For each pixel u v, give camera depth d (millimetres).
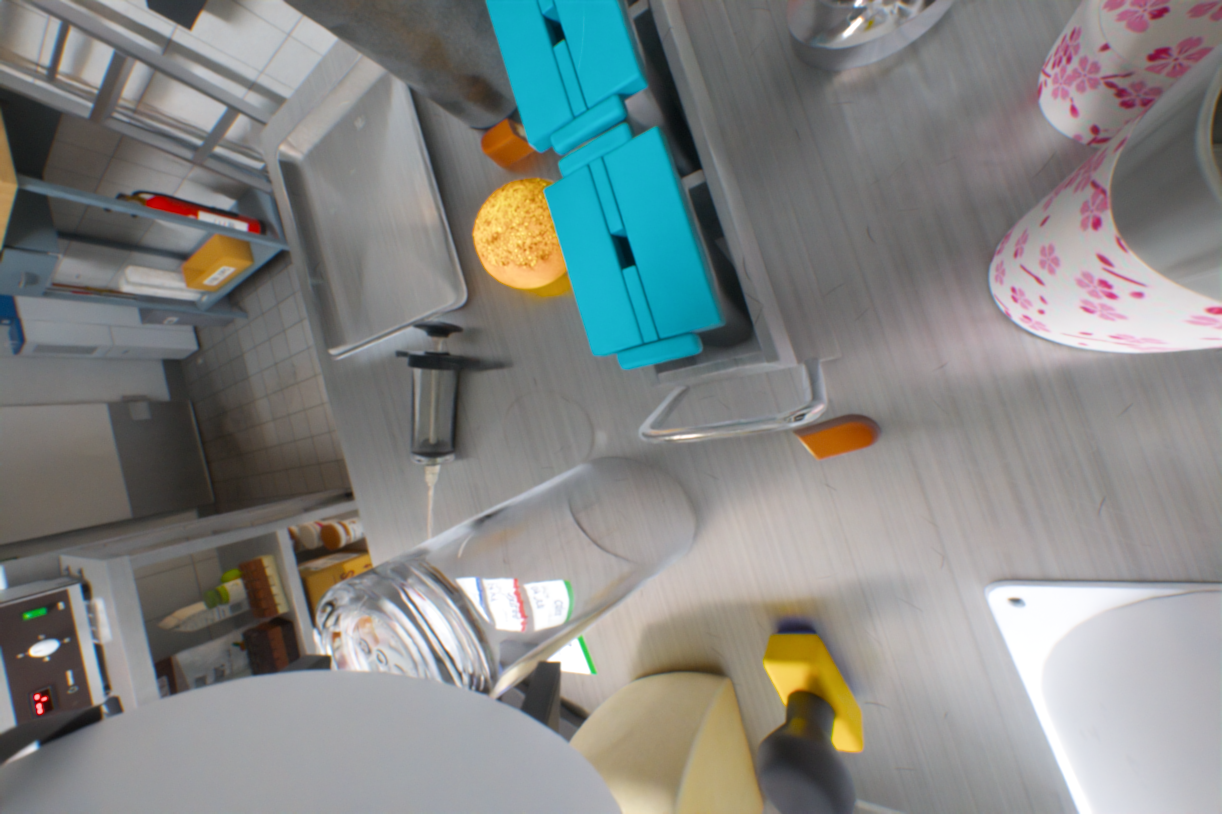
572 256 117
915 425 166
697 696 197
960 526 162
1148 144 72
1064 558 148
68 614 1055
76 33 1145
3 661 964
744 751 209
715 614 217
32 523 2348
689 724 178
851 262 171
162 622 1352
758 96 182
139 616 1001
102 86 1176
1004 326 150
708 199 153
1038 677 151
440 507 323
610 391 235
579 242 115
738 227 137
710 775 174
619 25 103
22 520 2323
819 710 160
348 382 370
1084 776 130
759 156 181
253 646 1266
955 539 163
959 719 169
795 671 170
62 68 1230
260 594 1282
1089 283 98
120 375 2851
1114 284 91
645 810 151
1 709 946
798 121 176
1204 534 131
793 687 171
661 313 105
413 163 297
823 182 173
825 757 135
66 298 1883
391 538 361
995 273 142
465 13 195
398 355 287
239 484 2796
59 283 2325
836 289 175
